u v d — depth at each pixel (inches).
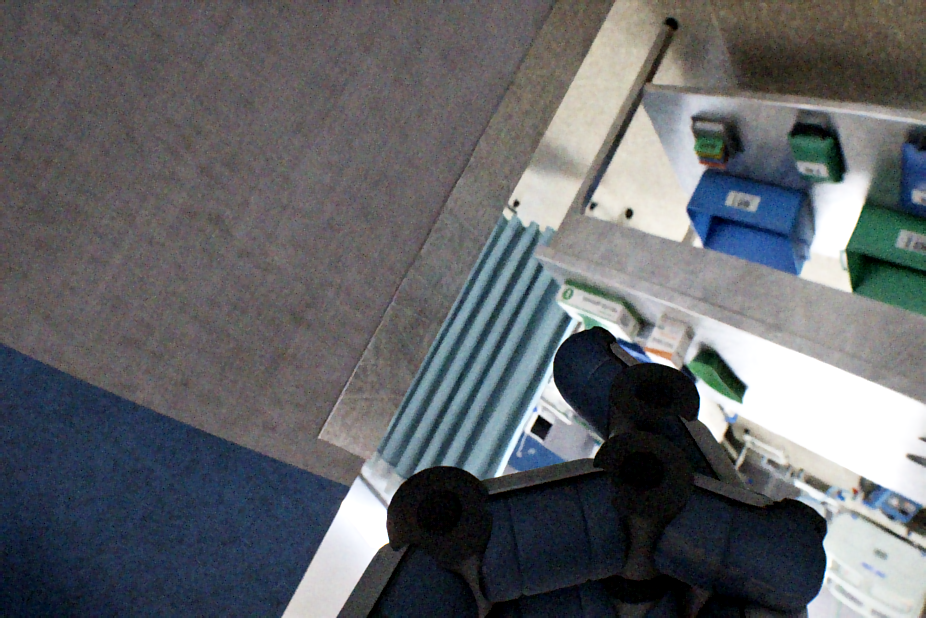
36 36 7.95
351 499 188.12
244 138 10.44
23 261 8.69
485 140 13.97
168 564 11.83
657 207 120.45
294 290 11.96
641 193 119.40
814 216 69.76
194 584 12.36
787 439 219.96
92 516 10.51
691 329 57.84
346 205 12.16
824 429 58.38
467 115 13.51
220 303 11.03
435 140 13.14
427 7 12.03
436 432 137.24
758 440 254.04
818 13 56.38
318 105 11.16
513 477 3.63
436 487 3.59
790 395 56.06
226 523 12.47
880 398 42.39
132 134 9.24
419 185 13.21
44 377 9.35
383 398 14.23
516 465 274.09
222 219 10.61
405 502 3.53
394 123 12.34
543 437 249.40
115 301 9.80
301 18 10.46
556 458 294.79
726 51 70.27
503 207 14.99
